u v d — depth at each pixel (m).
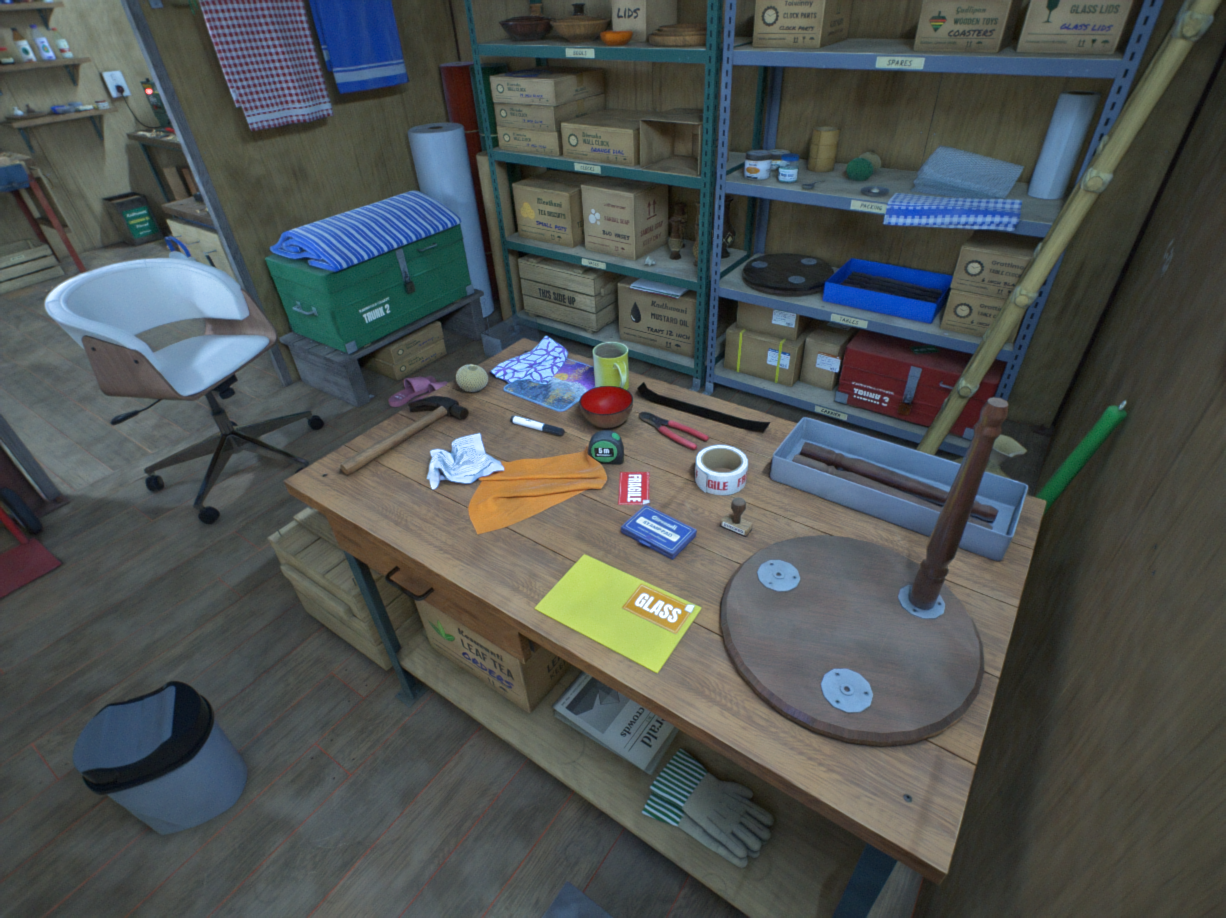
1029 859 0.717
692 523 1.179
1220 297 0.858
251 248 2.883
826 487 1.198
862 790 0.791
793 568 1.050
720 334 3.263
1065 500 1.536
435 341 3.364
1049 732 0.846
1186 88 1.947
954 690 0.869
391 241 2.856
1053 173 2.084
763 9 2.159
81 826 1.570
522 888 1.427
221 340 2.448
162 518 2.470
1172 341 1.049
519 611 1.032
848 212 2.699
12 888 1.467
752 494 1.236
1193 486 0.666
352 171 3.153
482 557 1.131
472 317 3.477
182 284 2.437
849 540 1.099
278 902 1.424
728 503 1.218
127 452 2.831
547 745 1.503
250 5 2.389
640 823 1.358
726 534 1.153
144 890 1.453
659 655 0.953
